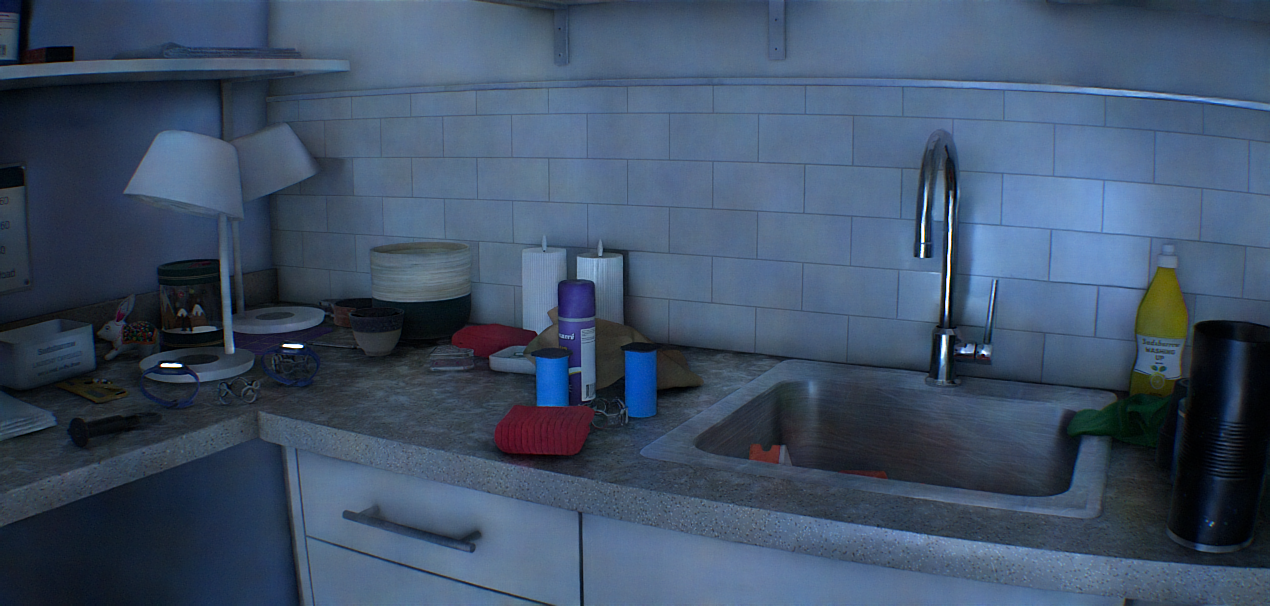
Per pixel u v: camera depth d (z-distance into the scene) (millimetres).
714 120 1593
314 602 1380
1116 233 1333
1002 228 1412
